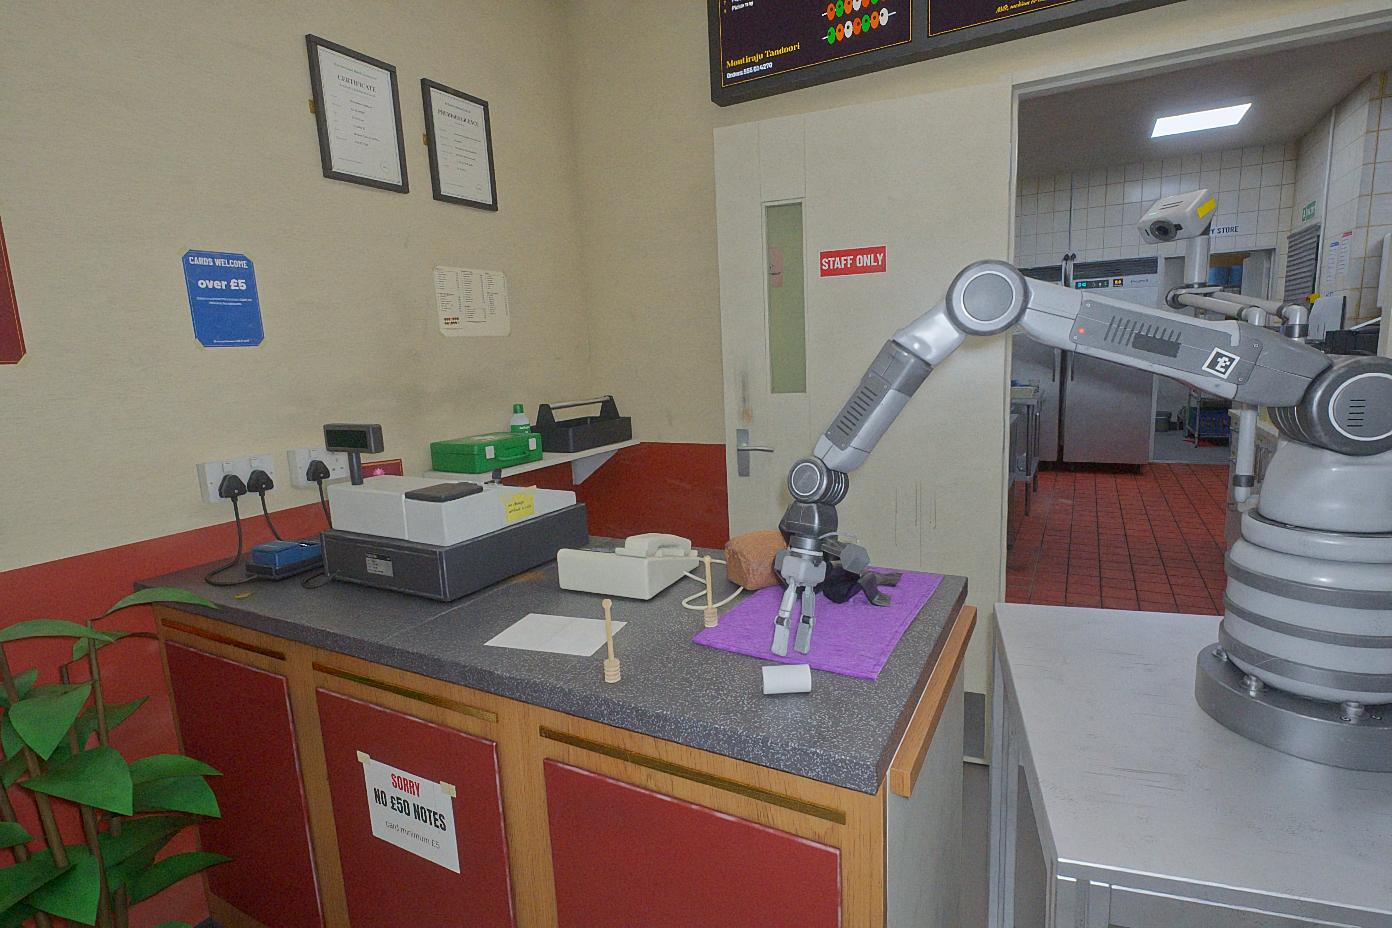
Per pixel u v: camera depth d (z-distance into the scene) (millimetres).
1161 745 715
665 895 892
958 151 1924
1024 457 5875
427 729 1071
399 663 1050
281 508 1699
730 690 868
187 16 1484
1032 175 7043
